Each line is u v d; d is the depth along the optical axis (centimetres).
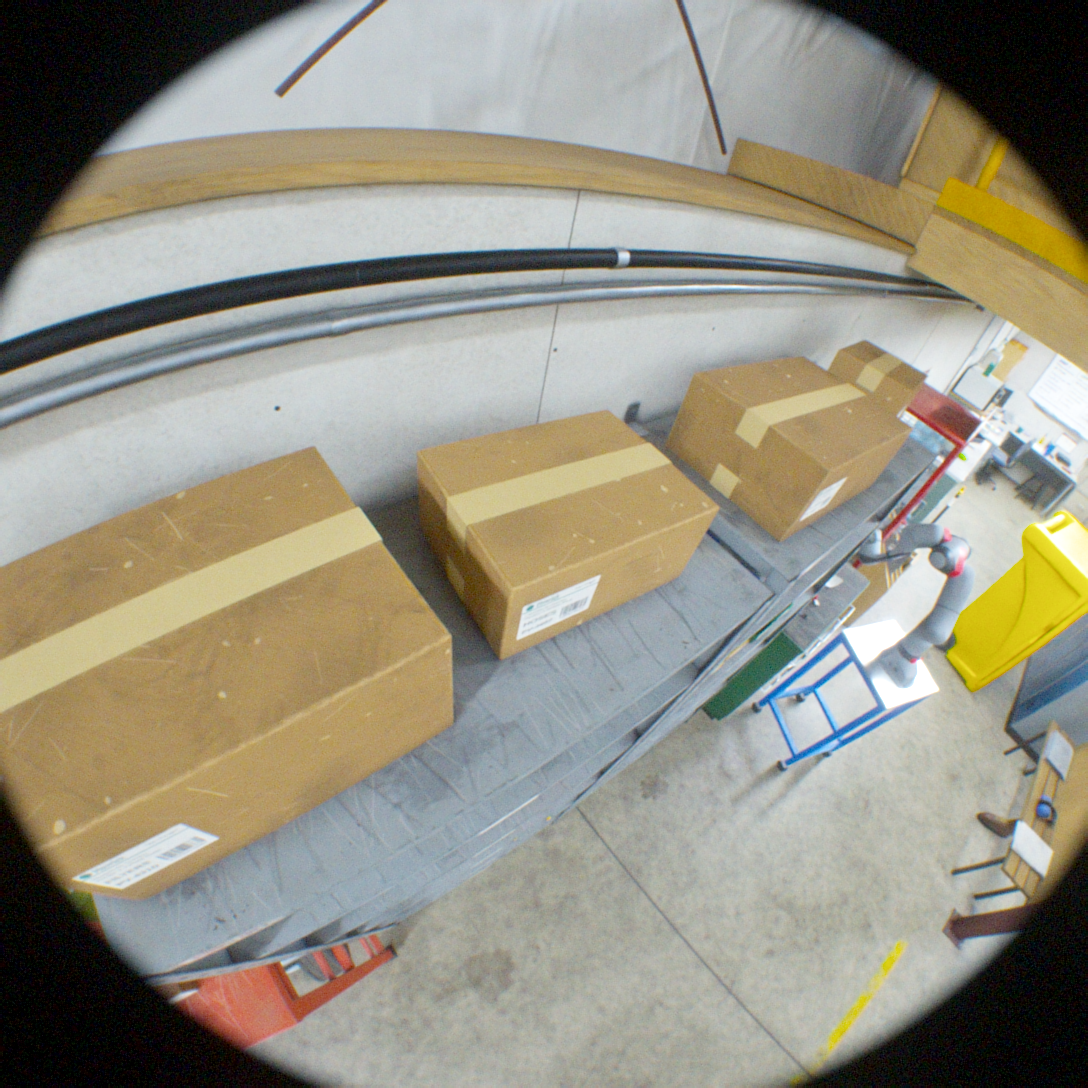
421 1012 148.9
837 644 210.5
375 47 76.4
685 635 62.6
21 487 35.4
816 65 137.8
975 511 495.1
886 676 191.4
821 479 68.3
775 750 257.5
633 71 111.3
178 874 31.7
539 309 63.4
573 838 211.3
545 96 105.7
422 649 33.7
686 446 88.6
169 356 36.5
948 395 377.2
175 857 29.4
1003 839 225.3
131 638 29.3
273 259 39.1
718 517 80.7
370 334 51.4
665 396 98.4
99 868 23.4
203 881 33.7
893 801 241.3
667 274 72.6
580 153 78.9
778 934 187.3
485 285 55.7
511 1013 154.2
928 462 113.7
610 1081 137.3
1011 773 259.7
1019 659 268.2
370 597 35.9
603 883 198.4
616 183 53.5
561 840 209.9
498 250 48.3
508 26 86.2
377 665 32.2
